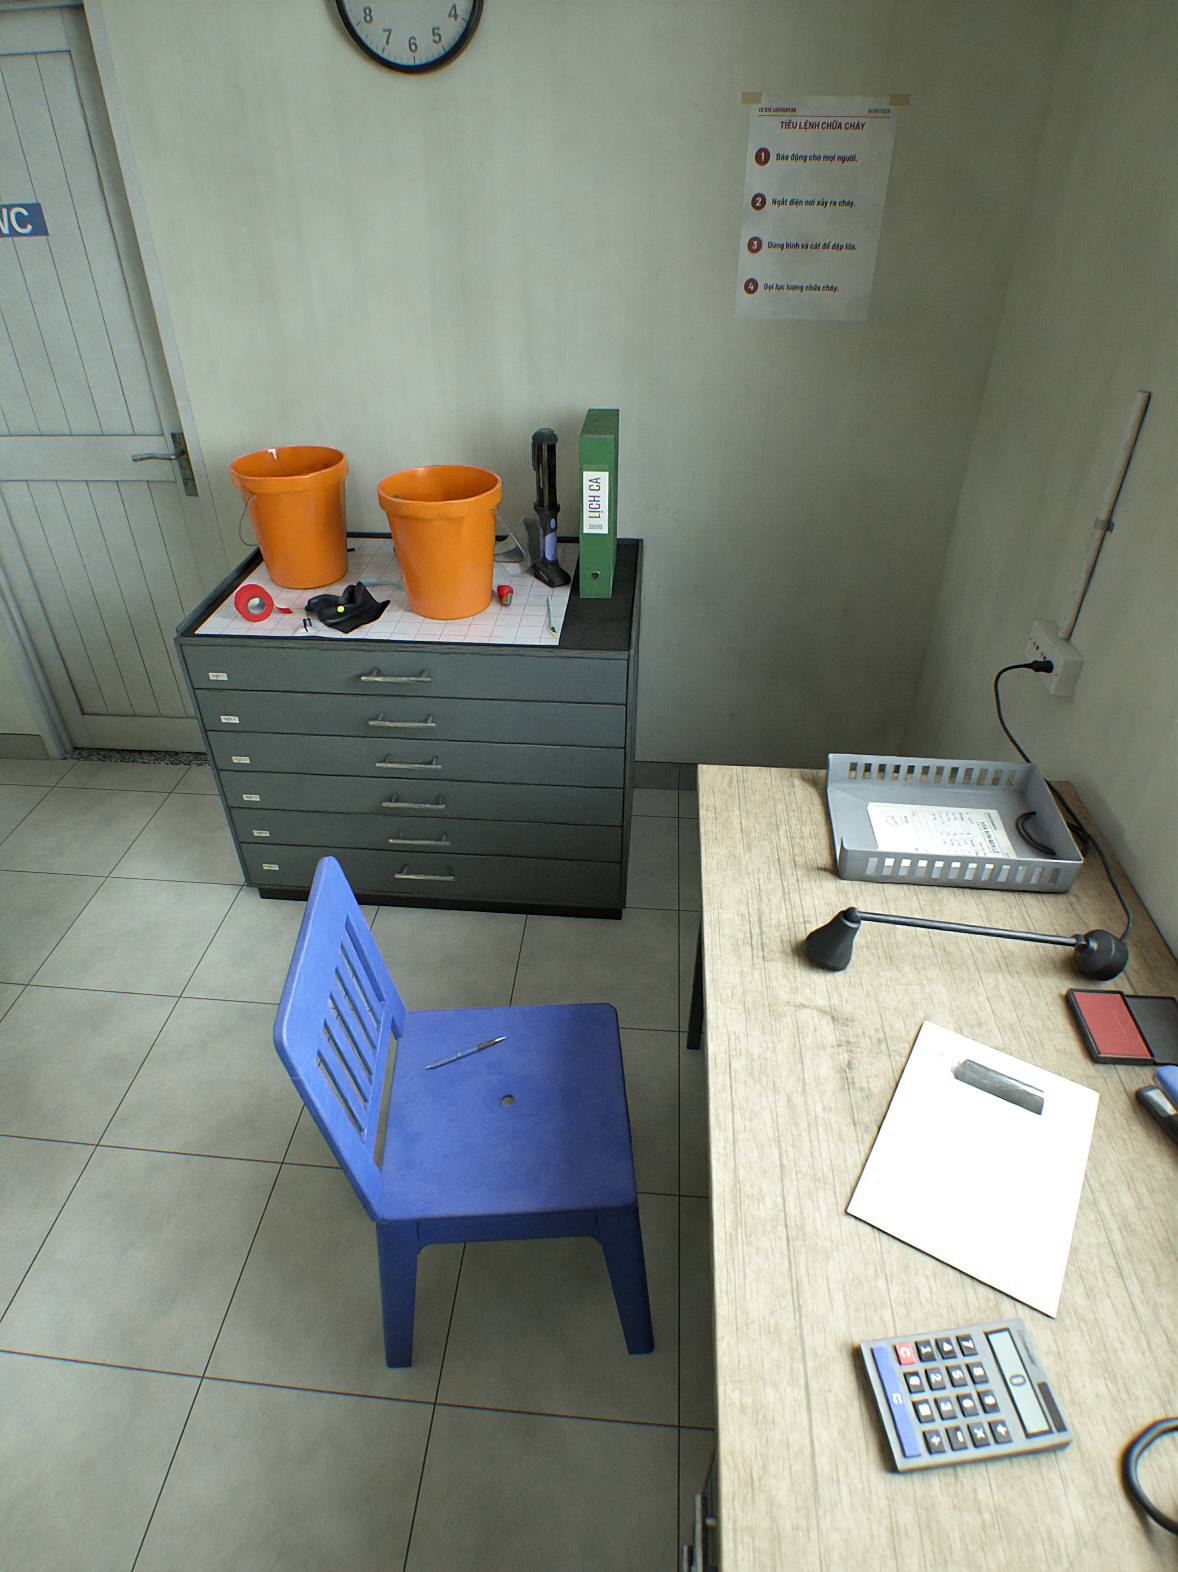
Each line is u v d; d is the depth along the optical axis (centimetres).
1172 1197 93.9
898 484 220.5
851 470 219.6
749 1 167.9
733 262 195.1
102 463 240.4
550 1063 147.1
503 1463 136.7
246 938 229.2
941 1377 78.7
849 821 146.3
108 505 248.7
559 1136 136.2
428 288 203.3
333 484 199.9
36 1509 130.6
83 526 253.0
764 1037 111.9
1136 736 135.5
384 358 213.1
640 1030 205.3
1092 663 150.4
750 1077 107.1
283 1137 183.1
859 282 195.1
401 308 206.2
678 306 201.3
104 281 214.0
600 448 186.1
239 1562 126.0
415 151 187.4
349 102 183.0
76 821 268.7
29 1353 148.7
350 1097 122.8
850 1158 98.4
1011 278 191.2
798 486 223.0
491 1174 131.2
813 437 215.7
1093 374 153.0
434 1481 134.7
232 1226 167.7
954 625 221.6
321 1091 112.3
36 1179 174.9
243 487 194.7
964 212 185.5
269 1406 143.0
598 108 180.4
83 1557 125.9
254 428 225.6
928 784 152.2
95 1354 148.9
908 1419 76.1
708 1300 156.8
